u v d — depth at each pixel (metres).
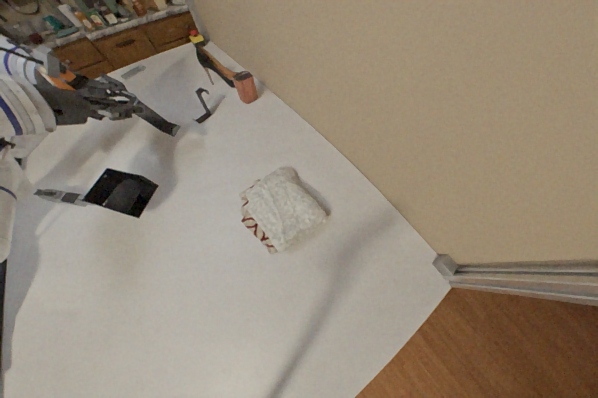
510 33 0.132
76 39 1.092
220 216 0.443
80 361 0.294
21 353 0.291
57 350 0.299
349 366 0.310
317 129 0.567
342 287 0.376
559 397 0.844
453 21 0.159
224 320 0.343
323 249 0.412
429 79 0.215
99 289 0.356
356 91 0.338
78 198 0.427
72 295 0.347
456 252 0.348
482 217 0.259
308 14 0.305
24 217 0.429
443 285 0.374
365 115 0.360
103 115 0.294
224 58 0.808
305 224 0.368
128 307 0.343
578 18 0.099
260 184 0.445
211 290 0.367
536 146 0.160
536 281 0.200
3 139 0.205
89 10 0.993
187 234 0.420
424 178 0.324
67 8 1.044
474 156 0.223
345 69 0.324
